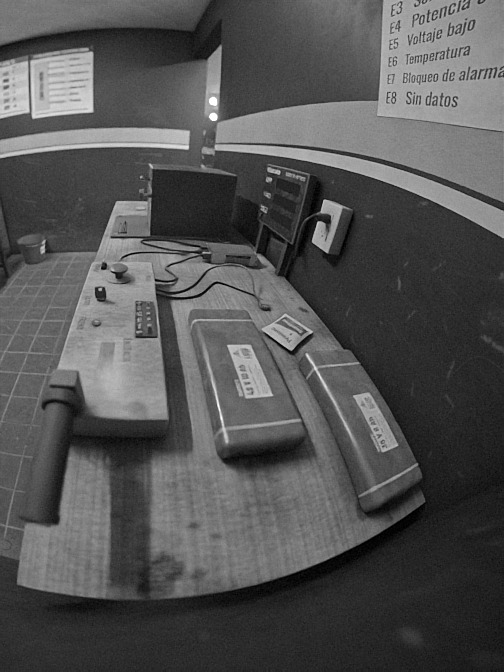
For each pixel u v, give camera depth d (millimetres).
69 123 1898
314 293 587
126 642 87
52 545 201
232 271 728
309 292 610
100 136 1994
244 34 623
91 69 1568
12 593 180
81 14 1012
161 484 269
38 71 1531
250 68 694
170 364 432
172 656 64
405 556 85
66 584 165
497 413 95
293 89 495
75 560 190
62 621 121
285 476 263
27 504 155
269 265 782
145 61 1529
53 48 1391
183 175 787
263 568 172
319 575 171
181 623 126
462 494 107
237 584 162
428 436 210
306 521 208
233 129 1013
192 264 755
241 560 185
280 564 171
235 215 1125
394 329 326
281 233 671
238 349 402
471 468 110
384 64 172
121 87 1697
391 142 253
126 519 233
